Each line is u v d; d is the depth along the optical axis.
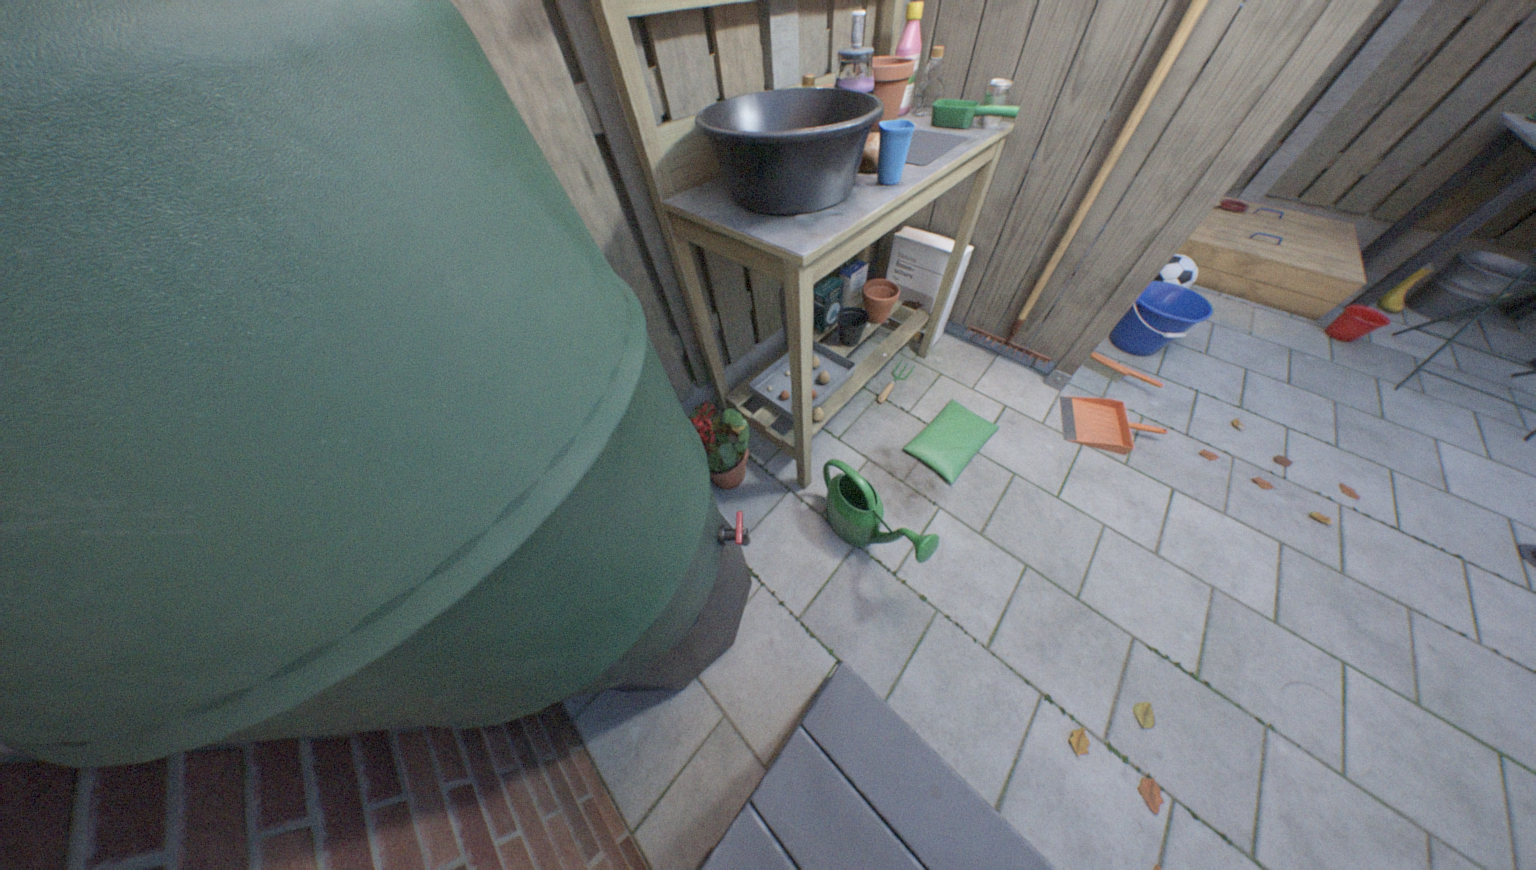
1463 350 1.525
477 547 0.226
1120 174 1.005
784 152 0.567
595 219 0.745
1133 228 1.056
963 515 1.201
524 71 0.553
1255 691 0.866
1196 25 0.772
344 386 0.155
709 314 1.134
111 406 0.109
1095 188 1.018
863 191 0.724
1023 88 1.032
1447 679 0.844
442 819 0.496
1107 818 0.753
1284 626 0.947
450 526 0.210
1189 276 1.700
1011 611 1.016
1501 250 1.616
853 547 1.158
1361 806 0.728
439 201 0.177
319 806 0.396
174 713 0.167
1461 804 0.712
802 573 1.115
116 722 0.157
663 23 0.656
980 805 0.401
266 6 0.120
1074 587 1.043
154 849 0.277
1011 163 1.162
